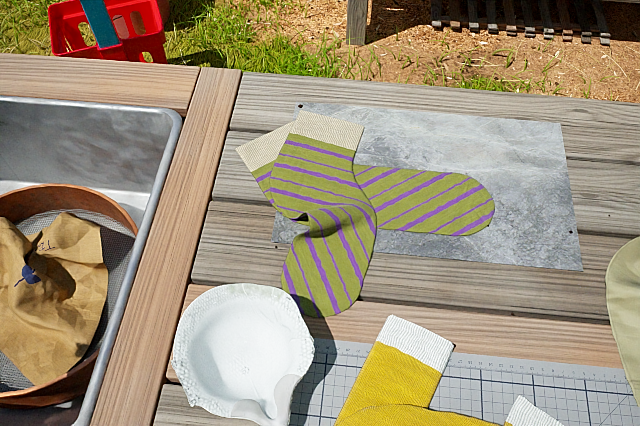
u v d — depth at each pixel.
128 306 0.577
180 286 0.589
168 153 0.681
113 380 0.536
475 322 0.567
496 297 0.581
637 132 0.701
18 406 0.691
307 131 0.694
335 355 0.545
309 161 0.668
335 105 0.722
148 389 0.531
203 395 0.483
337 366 0.540
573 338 0.557
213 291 0.534
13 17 2.114
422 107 0.723
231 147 0.688
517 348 0.552
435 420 0.500
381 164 0.671
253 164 0.671
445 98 0.731
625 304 0.566
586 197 0.648
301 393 0.526
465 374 0.535
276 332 0.542
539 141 0.690
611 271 0.585
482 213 0.631
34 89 0.742
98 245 0.767
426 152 0.681
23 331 0.746
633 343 0.551
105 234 0.830
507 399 0.522
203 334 0.529
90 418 0.518
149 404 0.524
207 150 0.686
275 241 0.615
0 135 0.797
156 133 0.754
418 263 0.603
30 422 0.700
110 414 0.519
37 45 2.011
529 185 0.655
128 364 0.544
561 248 0.610
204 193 0.652
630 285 0.568
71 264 0.778
